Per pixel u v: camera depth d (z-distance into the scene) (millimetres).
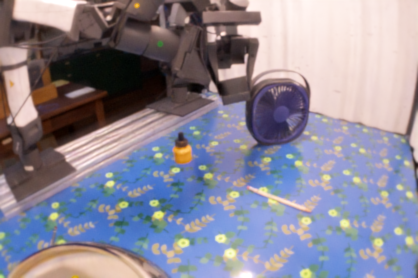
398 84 722
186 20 857
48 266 314
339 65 862
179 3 413
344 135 801
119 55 4097
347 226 432
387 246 349
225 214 516
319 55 914
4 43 395
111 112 3687
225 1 547
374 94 803
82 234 456
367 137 773
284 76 1042
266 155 724
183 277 372
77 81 3589
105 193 588
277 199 538
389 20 661
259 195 565
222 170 669
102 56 3838
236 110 1055
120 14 377
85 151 703
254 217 501
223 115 1012
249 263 392
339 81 884
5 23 378
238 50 562
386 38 699
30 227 451
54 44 3600
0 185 534
